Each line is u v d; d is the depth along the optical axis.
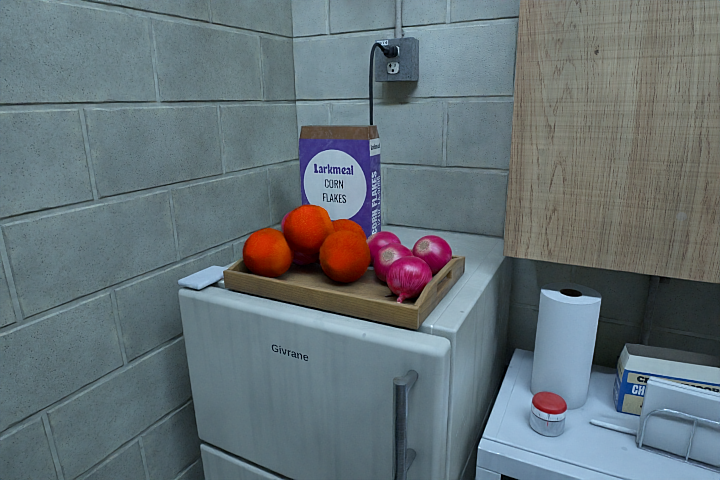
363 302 0.751
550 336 0.886
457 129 1.198
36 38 0.746
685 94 0.698
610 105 0.749
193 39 1.035
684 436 0.761
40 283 0.799
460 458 0.868
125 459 0.995
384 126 1.289
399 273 0.772
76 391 0.883
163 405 1.075
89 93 0.838
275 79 1.307
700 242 0.738
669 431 0.772
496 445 0.819
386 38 1.224
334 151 1.081
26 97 0.744
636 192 0.764
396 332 0.720
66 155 0.814
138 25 0.908
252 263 0.876
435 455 0.715
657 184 0.746
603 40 0.731
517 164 0.841
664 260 0.769
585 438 0.827
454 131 1.203
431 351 0.672
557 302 0.862
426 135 1.240
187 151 1.058
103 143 0.874
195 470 1.193
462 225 1.258
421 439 0.718
